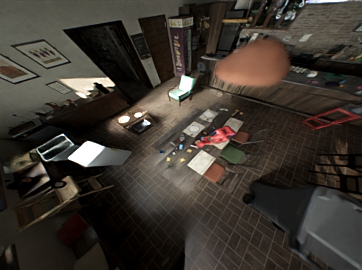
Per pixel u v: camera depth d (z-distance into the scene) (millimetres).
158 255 1359
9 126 1939
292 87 2326
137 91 3932
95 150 1544
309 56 3015
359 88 1946
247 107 2993
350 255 667
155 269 1290
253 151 2158
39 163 1603
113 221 1604
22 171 1480
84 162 1434
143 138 2549
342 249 684
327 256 691
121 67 4213
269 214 1125
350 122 2291
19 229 1016
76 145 1677
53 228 1254
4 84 1606
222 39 3702
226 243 1386
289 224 887
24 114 1975
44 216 1165
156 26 2620
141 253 1380
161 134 2590
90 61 2153
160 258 1342
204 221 1536
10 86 1657
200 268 1272
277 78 395
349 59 2629
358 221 731
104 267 1029
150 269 1292
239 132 1978
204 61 3082
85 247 1172
